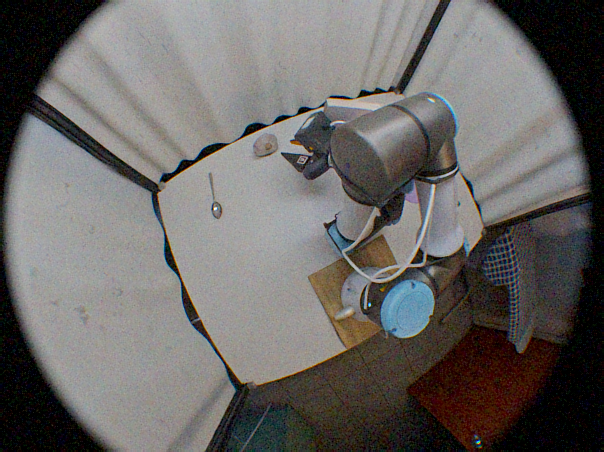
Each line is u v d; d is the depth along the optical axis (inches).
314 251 18.29
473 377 22.53
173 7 3.17
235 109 16.83
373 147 5.13
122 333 7.21
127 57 4.55
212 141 19.92
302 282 17.76
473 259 42.09
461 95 13.19
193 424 6.19
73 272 4.57
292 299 17.46
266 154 20.10
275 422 31.74
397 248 18.37
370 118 5.54
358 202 8.11
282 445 20.85
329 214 18.94
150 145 14.21
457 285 47.80
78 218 6.20
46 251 2.80
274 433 26.43
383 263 17.42
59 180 4.15
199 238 18.40
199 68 9.67
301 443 25.14
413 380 41.66
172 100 11.75
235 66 12.07
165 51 6.41
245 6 5.68
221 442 5.48
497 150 11.97
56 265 3.29
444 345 43.80
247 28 7.98
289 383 42.82
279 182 19.50
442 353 43.17
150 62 6.59
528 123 5.38
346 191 8.24
